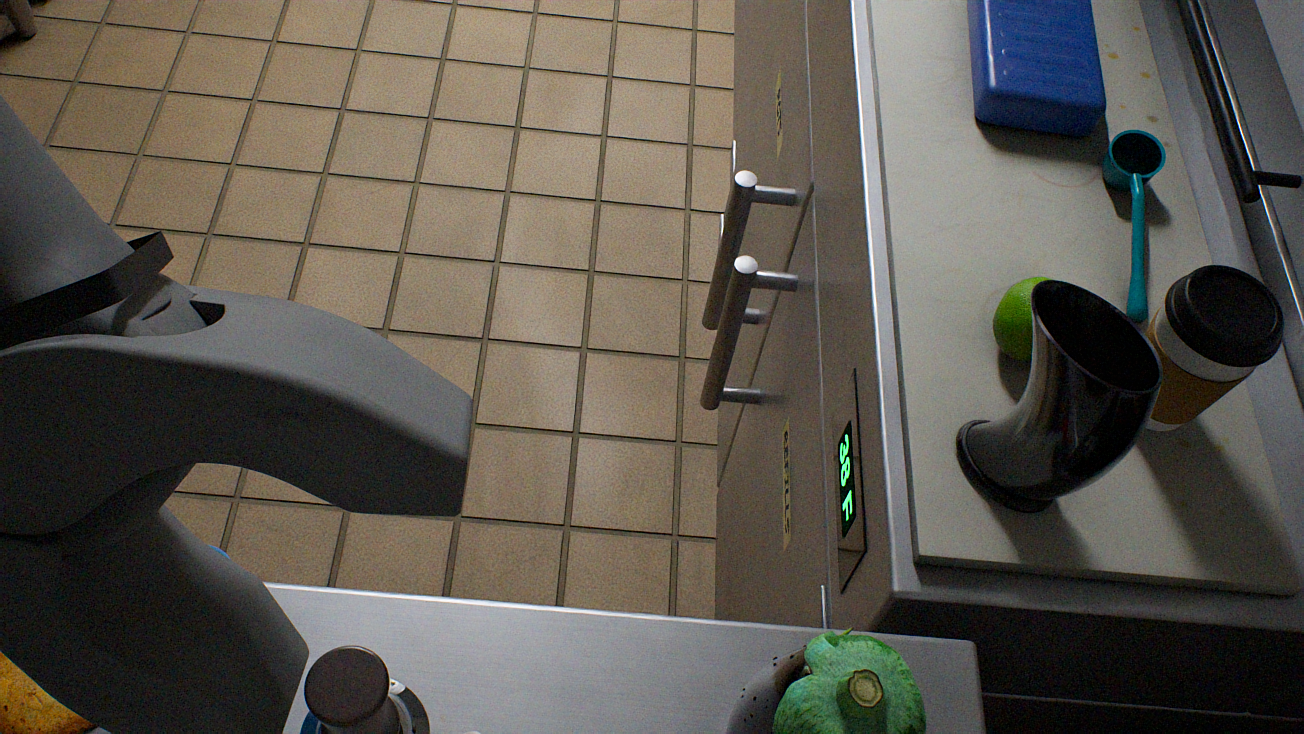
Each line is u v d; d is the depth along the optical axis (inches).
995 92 34.06
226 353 10.89
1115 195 33.95
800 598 37.27
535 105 83.69
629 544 65.47
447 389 13.24
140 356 10.53
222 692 11.87
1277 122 33.84
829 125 39.91
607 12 89.89
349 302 72.80
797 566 38.23
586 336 73.11
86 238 11.44
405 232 76.36
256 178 77.63
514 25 88.13
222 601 13.27
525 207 78.36
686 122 84.13
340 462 11.11
